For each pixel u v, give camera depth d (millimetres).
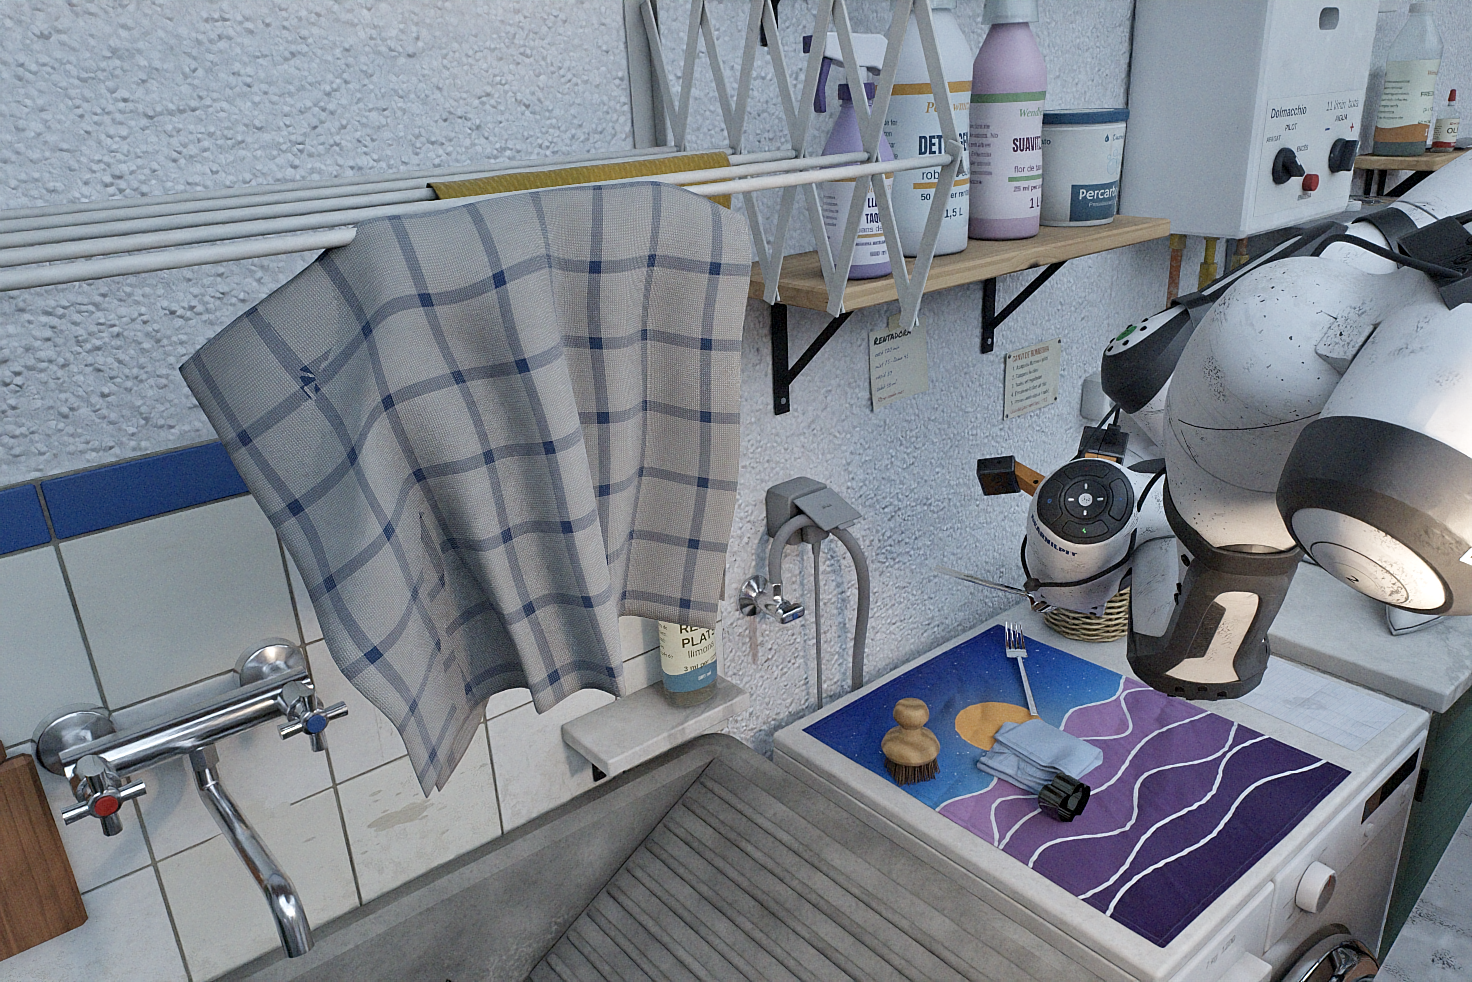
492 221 546
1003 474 1201
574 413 580
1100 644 1464
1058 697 1345
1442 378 440
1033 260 1176
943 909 1019
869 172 723
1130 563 903
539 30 959
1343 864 1203
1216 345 553
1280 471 582
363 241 515
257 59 820
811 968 1032
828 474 1350
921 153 1109
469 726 639
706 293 631
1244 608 695
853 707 1346
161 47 779
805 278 1068
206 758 857
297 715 860
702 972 1072
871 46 993
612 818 1187
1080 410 1685
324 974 1002
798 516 1247
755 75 1122
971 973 960
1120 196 1591
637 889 1180
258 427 531
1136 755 1227
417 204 617
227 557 892
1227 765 1202
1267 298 537
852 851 1104
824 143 1206
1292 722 1274
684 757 1252
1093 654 1441
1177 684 813
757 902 1106
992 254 1149
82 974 903
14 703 818
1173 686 816
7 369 770
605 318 604
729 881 1138
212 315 847
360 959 1023
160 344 829
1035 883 1046
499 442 572
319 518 538
